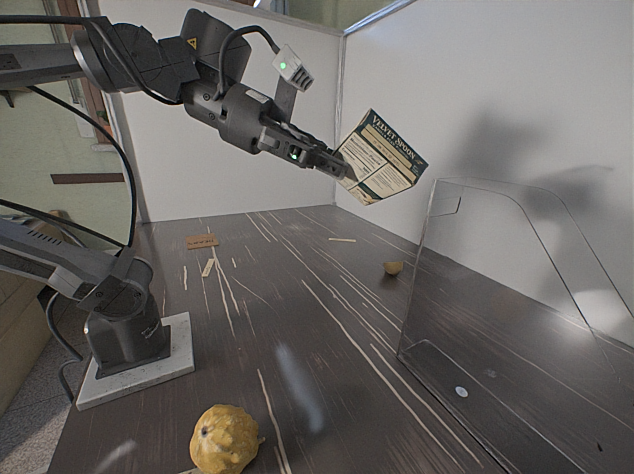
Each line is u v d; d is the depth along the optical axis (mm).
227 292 601
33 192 1509
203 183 1054
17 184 1468
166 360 402
